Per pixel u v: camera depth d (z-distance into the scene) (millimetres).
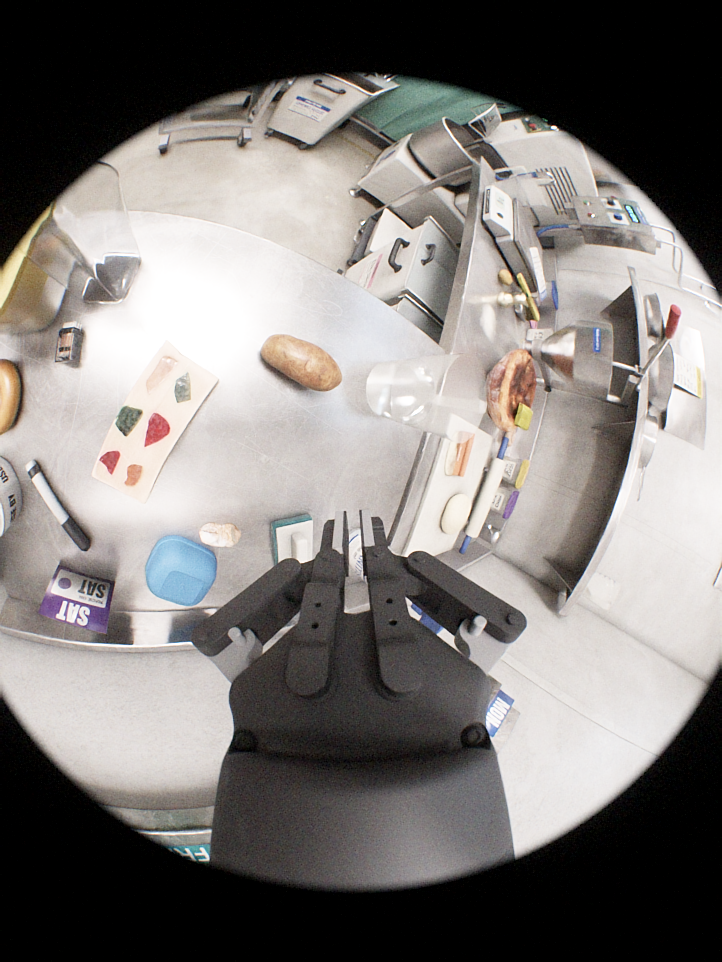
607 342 282
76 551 161
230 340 215
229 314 201
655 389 294
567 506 712
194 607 298
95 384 138
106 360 137
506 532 924
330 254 907
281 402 282
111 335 129
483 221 353
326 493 377
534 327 738
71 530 144
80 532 157
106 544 191
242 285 192
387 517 495
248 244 168
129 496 202
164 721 122
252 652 69
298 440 316
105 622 146
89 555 175
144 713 115
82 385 127
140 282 122
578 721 149
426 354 393
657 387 282
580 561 635
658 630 248
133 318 138
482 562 839
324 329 273
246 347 229
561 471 741
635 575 420
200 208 432
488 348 549
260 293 209
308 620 69
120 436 166
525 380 522
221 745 130
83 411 137
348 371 319
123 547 208
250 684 51
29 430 88
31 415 86
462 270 414
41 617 94
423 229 497
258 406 267
